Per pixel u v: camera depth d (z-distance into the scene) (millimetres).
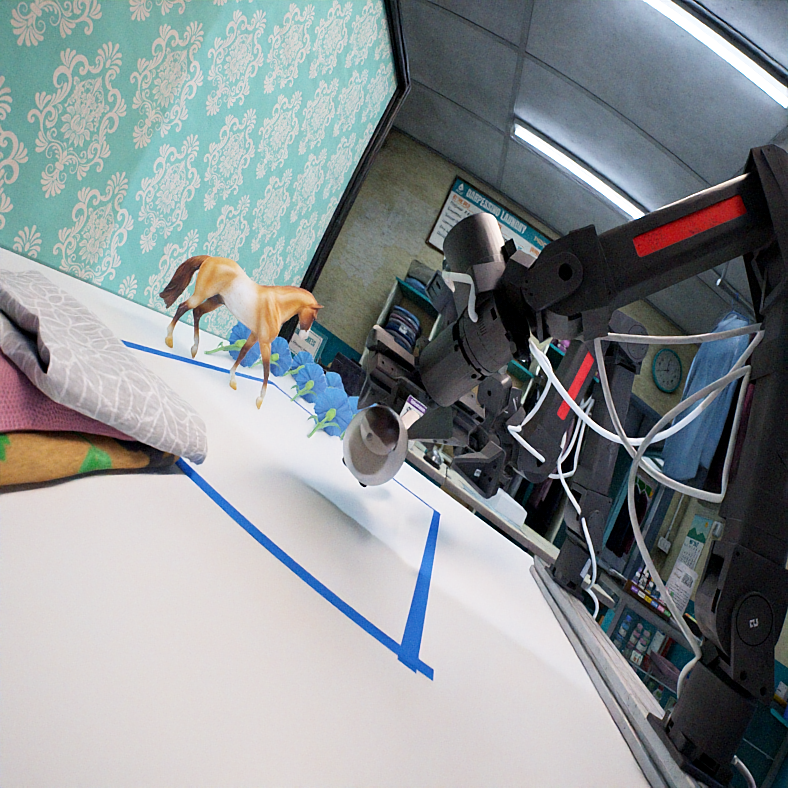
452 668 306
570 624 609
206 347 742
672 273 359
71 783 88
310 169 991
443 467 2152
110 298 554
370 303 3897
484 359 410
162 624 165
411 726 216
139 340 491
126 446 240
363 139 1177
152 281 663
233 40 587
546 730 296
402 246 3892
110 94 439
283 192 929
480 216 418
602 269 362
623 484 5145
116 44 414
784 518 280
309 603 265
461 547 697
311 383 954
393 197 3929
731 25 1304
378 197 3945
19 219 392
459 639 362
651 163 2274
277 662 197
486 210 3814
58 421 182
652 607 1721
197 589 202
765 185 308
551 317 387
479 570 634
